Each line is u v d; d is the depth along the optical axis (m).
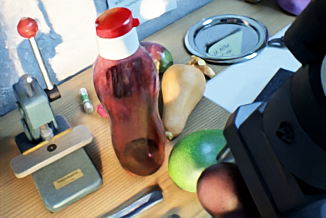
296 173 0.325
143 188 0.592
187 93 0.658
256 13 0.873
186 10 0.924
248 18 0.847
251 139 0.390
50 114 0.599
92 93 0.767
